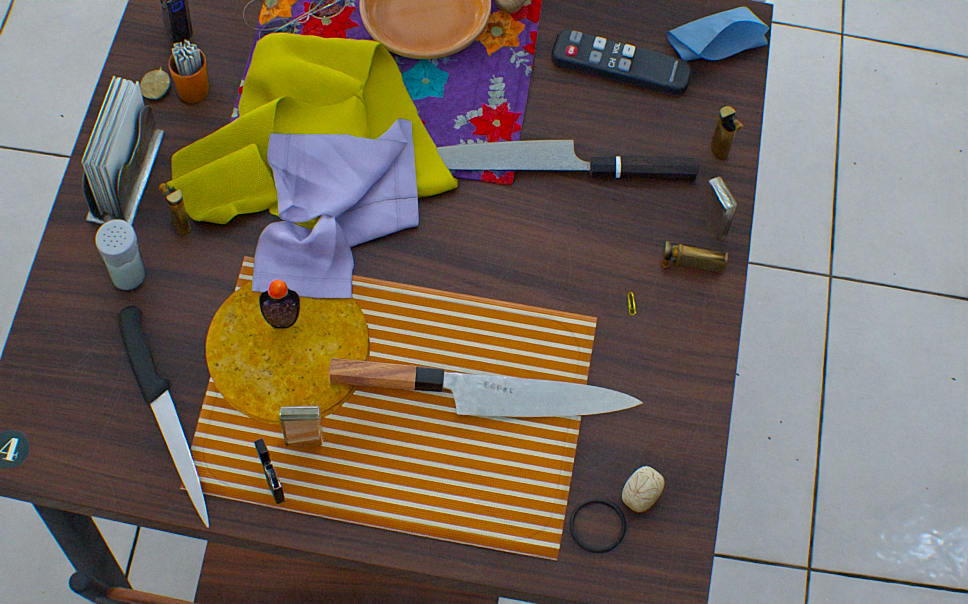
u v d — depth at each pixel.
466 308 1.703
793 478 2.425
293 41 1.842
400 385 1.642
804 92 2.768
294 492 1.600
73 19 2.814
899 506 2.405
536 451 1.627
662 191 1.780
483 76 1.843
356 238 1.731
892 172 2.693
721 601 2.330
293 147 1.773
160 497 1.596
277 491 1.563
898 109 2.757
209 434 1.628
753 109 1.836
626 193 1.777
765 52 1.876
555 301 1.711
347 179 1.750
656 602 1.556
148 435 1.628
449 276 1.723
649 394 1.662
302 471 1.611
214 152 1.781
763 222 2.639
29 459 1.612
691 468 1.624
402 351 1.677
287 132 1.784
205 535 1.592
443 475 1.613
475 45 1.864
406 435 1.632
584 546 1.579
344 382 1.644
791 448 2.448
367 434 1.632
